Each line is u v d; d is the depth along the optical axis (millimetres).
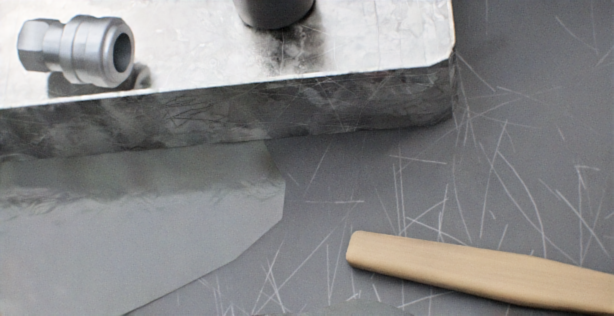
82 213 467
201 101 440
